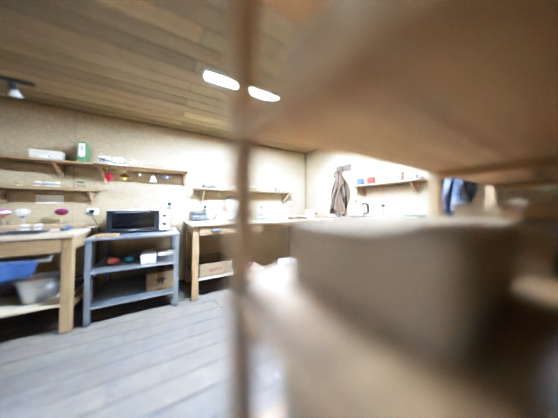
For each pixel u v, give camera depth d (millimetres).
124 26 908
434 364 161
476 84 233
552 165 566
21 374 931
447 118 326
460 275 161
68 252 1247
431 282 163
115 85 1350
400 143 451
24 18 870
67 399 809
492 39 171
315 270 283
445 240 157
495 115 312
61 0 794
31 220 1550
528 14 149
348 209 2345
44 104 1600
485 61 197
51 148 1616
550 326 213
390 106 285
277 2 418
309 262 294
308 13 442
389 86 238
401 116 316
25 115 1545
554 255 320
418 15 118
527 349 178
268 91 242
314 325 214
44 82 1319
